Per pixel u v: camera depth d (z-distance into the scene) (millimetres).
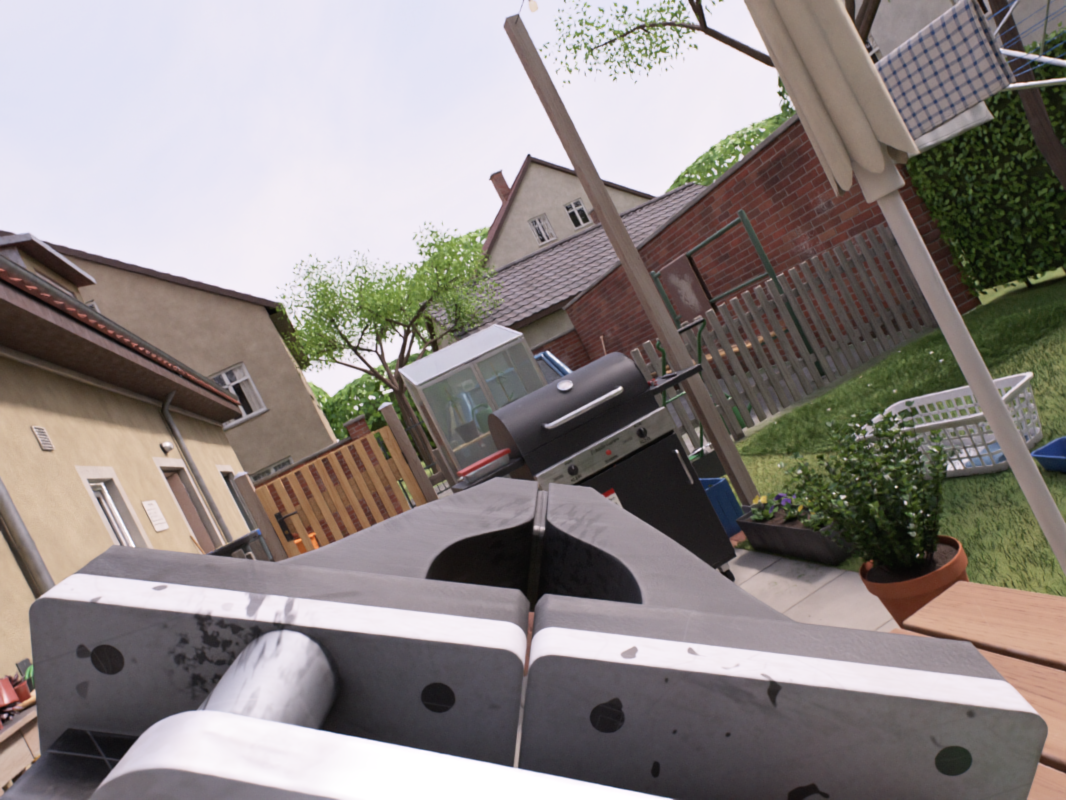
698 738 61
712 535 2837
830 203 6742
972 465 2766
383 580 69
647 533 114
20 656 3548
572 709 61
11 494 4252
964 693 60
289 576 68
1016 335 4303
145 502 6552
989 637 563
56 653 62
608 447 2763
